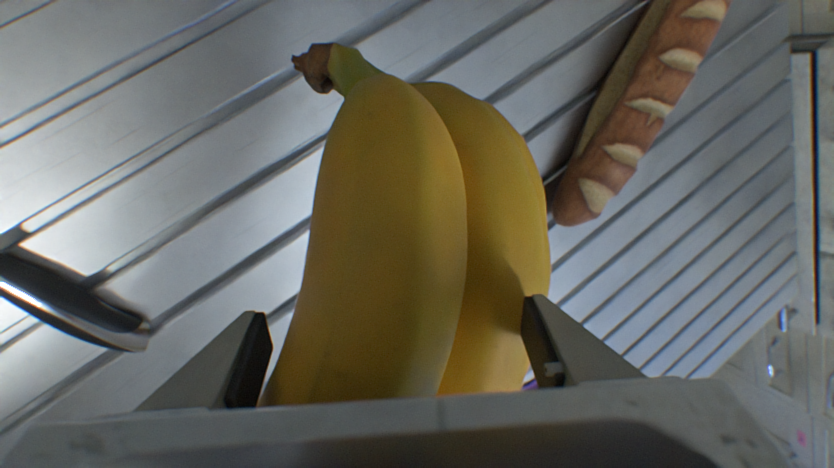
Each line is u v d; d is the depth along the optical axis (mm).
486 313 111
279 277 361
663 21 412
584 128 439
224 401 85
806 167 907
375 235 84
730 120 551
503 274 110
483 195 110
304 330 89
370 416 52
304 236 360
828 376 1278
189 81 295
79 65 268
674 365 668
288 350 94
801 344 1278
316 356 85
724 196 593
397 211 85
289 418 52
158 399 82
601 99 437
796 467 1664
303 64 136
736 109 550
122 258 319
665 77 414
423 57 359
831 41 779
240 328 100
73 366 315
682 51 411
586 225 496
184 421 52
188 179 312
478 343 112
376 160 87
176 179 309
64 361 312
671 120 505
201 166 313
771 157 613
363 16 330
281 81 330
